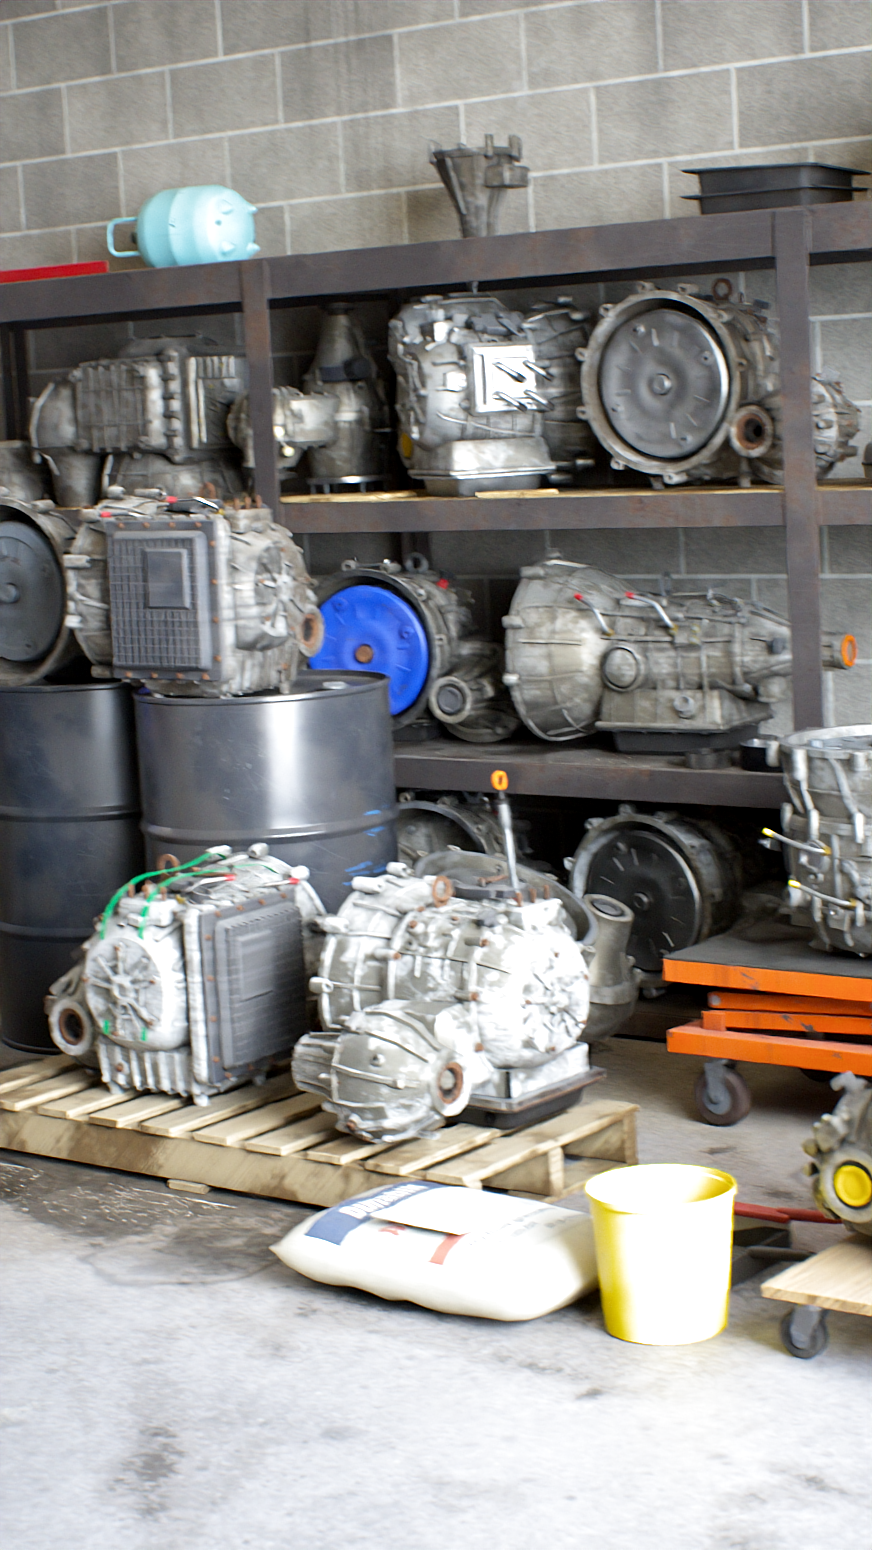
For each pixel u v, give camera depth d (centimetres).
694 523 607.7
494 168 665.3
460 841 683.7
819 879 533.0
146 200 779.3
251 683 602.1
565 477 675.9
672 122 669.9
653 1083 597.5
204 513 593.6
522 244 625.3
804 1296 416.2
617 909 598.8
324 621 683.7
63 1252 499.1
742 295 645.0
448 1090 508.8
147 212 727.5
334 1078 508.0
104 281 706.8
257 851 574.5
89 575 603.0
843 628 660.8
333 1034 520.9
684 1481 379.4
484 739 685.8
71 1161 560.0
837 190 612.6
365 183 730.4
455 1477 385.3
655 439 624.4
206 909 539.1
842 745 541.3
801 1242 481.9
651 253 604.6
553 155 692.6
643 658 639.8
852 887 529.4
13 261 815.3
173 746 599.6
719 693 633.0
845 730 558.0
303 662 632.4
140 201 780.8
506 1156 502.3
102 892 645.8
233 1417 412.9
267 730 592.2
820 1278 422.1
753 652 631.2
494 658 679.9
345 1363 433.7
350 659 682.8
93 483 736.9
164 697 607.4
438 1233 456.0
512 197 702.1
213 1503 380.6
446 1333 445.1
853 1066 533.8
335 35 729.6
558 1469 386.1
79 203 795.5
